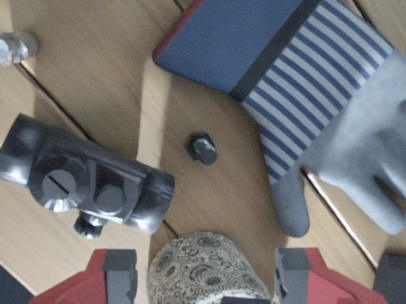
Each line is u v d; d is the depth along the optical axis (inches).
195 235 13.04
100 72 11.82
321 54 12.04
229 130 12.87
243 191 13.35
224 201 13.29
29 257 12.45
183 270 11.48
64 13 11.34
